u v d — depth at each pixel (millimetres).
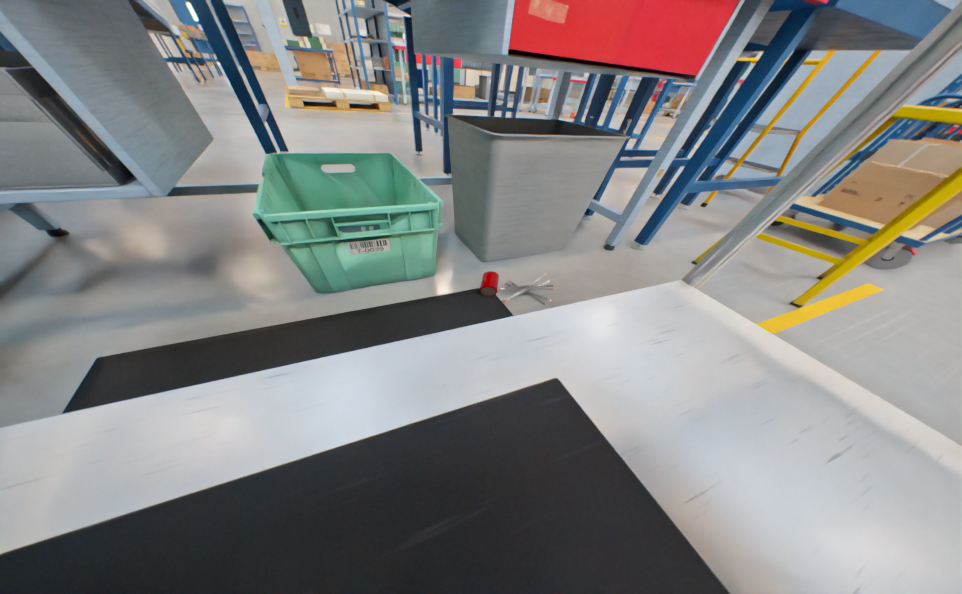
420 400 373
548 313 533
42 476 277
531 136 684
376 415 353
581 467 160
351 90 4019
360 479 147
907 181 1170
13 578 111
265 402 354
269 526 129
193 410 339
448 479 150
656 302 590
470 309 823
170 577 115
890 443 380
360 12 4204
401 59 4372
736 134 1379
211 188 999
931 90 1410
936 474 352
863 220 1269
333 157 1008
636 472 325
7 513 254
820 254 890
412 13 753
